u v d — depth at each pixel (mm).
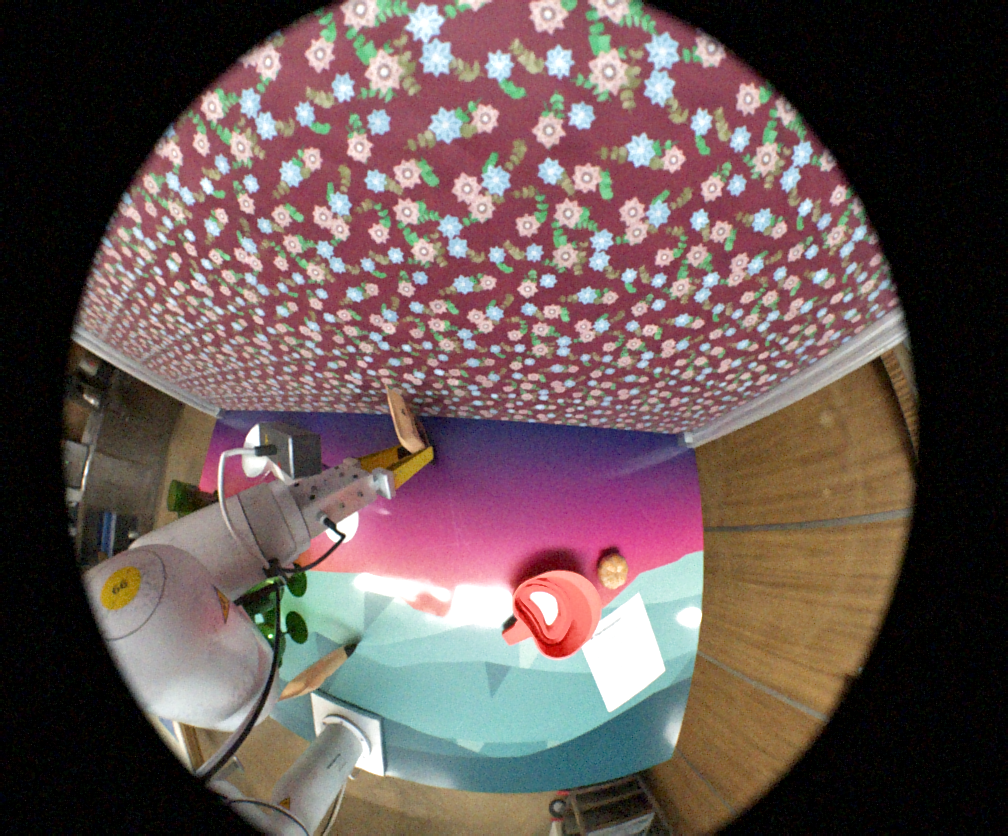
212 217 63
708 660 523
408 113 55
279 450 132
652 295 147
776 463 448
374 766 199
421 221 116
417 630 322
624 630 312
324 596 332
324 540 366
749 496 555
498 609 336
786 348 133
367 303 182
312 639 300
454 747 241
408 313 197
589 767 209
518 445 423
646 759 196
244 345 212
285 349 234
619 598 333
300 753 522
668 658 282
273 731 546
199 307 130
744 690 302
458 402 378
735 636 448
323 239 115
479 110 56
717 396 261
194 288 106
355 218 106
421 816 437
